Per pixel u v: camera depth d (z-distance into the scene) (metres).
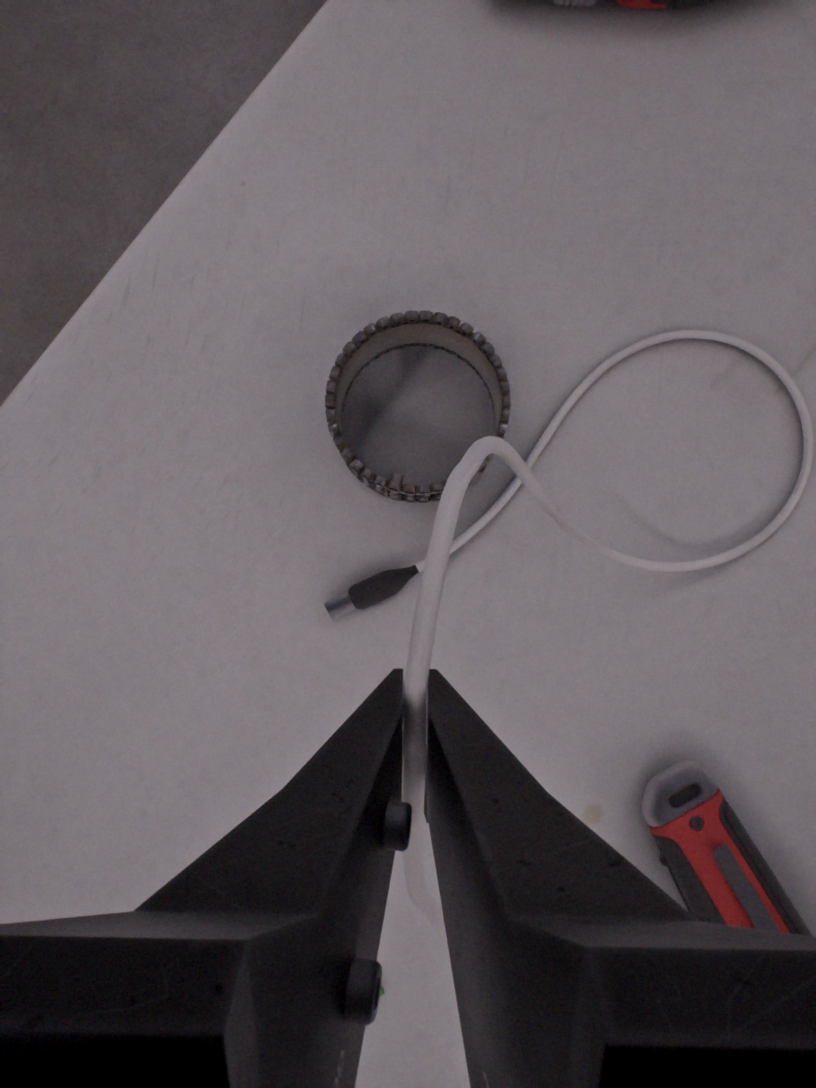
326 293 0.318
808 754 0.298
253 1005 0.050
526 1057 0.063
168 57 1.290
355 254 0.319
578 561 0.306
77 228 1.266
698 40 0.325
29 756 0.304
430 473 0.311
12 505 0.313
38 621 0.308
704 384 0.312
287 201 0.322
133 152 1.276
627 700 0.301
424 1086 0.290
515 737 0.301
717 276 0.316
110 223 1.266
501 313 0.316
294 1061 0.062
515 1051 0.067
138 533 0.311
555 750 0.300
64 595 0.309
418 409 0.313
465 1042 0.091
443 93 0.325
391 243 0.319
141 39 1.293
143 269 0.321
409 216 0.320
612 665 0.302
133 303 0.319
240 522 0.310
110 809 0.301
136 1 1.300
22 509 0.312
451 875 0.095
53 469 0.314
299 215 0.321
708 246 0.317
